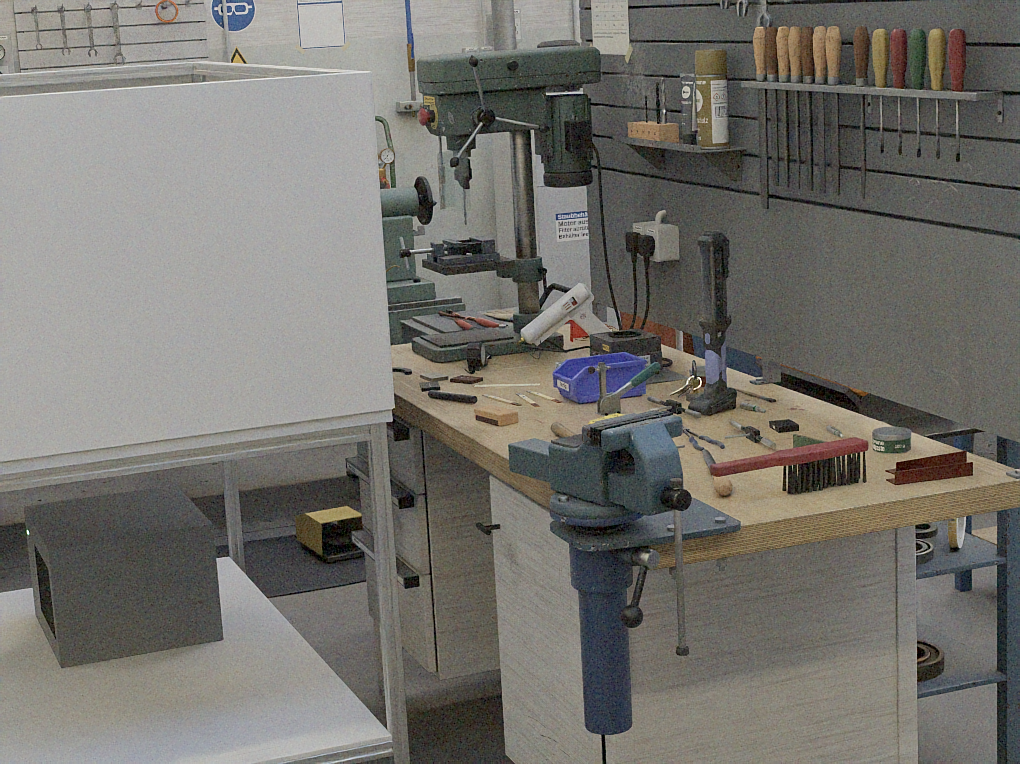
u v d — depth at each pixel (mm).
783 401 3722
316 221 3523
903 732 3440
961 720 4280
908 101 3281
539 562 3398
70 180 3345
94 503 4584
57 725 3927
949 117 3171
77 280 3379
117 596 4288
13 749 3811
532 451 2950
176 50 7945
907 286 3356
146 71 4756
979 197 3119
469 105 4266
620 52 4376
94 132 3346
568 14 8557
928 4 3188
